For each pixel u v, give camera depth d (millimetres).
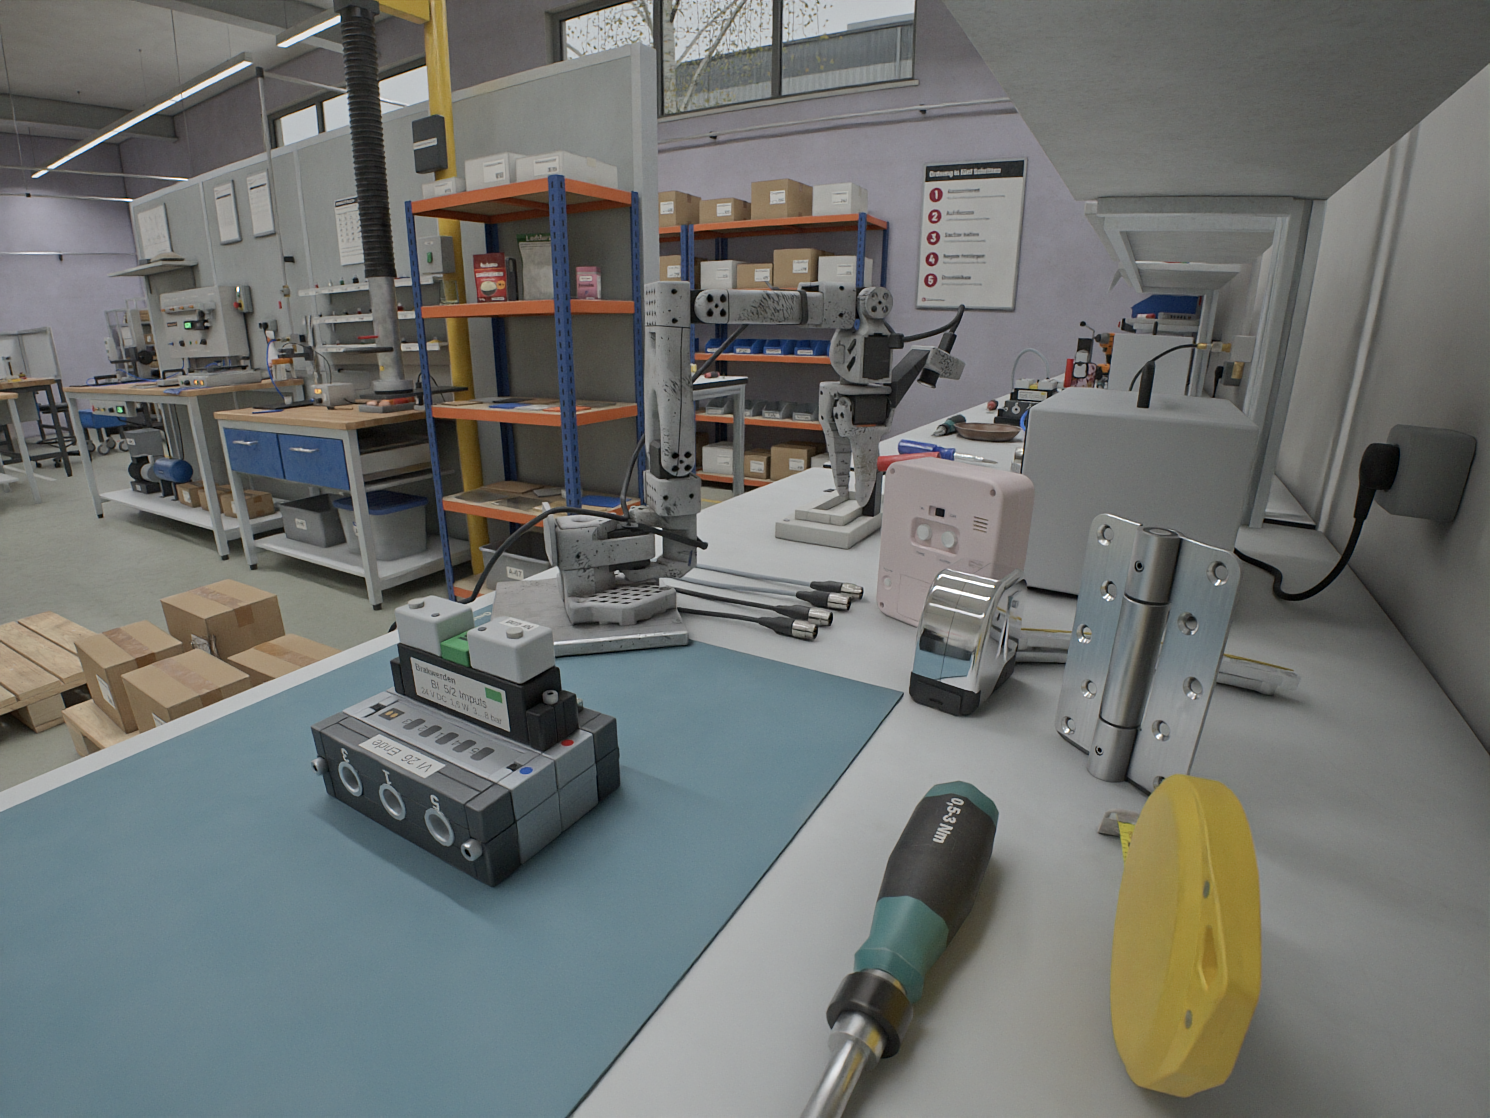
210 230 4002
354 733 350
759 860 329
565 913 297
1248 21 338
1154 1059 190
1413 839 327
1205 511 567
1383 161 818
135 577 3451
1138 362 1895
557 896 306
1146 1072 195
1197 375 2363
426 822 320
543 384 3011
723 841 342
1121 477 593
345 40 2308
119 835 331
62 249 8931
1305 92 430
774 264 4577
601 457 2968
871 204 4531
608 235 2632
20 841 322
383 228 2544
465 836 307
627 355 2752
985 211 4194
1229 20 339
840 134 4485
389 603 3118
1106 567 381
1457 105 584
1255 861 182
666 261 4955
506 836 312
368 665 516
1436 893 292
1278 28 341
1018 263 4204
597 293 2522
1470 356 520
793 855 335
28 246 8586
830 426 634
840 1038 228
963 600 446
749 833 347
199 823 343
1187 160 641
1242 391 1963
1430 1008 237
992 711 460
